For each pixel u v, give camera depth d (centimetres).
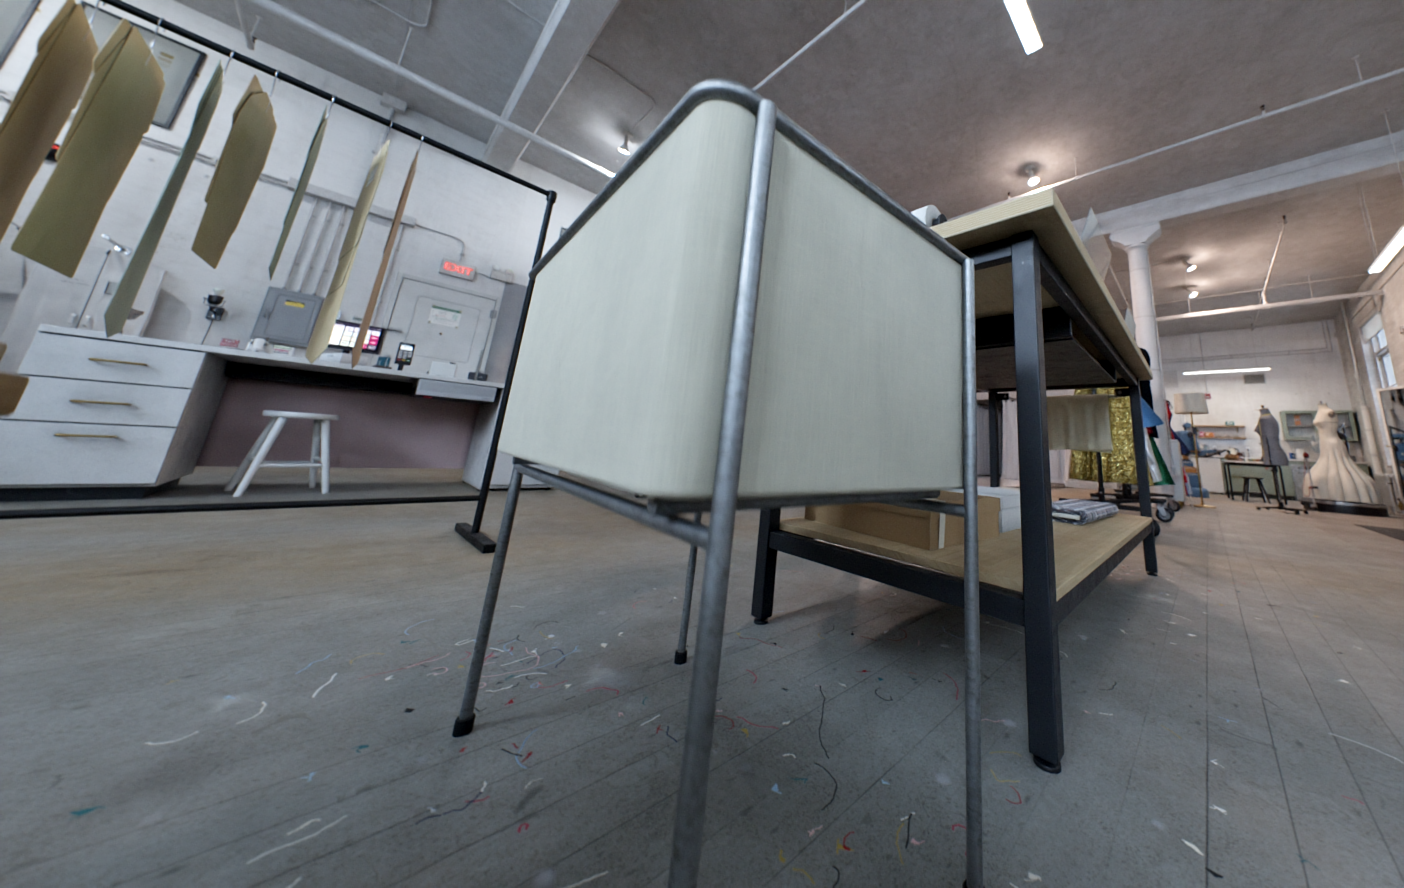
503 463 297.8
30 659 71.2
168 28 121.5
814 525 110.0
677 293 28.8
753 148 31.5
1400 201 559.5
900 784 56.7
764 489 29.8
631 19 383.8
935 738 66.4
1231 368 998.1
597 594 116.9
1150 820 53.5
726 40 397.8
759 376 30.6
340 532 162.7
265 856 42.1
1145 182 555.4
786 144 35.1
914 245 48.3
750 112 32.7
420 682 72.0
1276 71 392.5
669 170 34.1
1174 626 121.6
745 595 123.7
